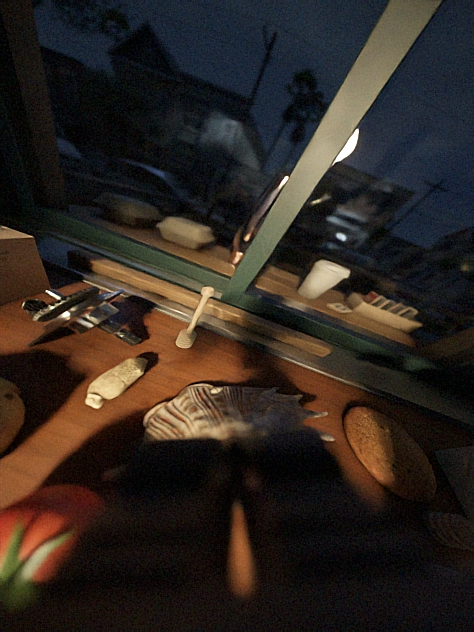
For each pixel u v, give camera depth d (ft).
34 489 0.320
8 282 0.588
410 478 0.525
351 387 0.850
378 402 0.822
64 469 0.350
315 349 0.891
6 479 0.319
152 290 0.885
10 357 0.484
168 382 0.571
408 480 0.519
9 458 0.340
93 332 0.637
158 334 0.731
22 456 0.347
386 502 0.487
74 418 0.420
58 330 0.552
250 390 0.619
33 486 0.322
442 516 0.464
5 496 0.304
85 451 0.380
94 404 0.416
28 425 0.385
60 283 0.795
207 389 0.571
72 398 0.452
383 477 0.515
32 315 0.607
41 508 0.238
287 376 0.771
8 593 0.190
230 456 0.215
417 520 0.475
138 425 0.450
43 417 0.404
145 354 0.631
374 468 0.529
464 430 0.856
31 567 0.201
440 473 0.617
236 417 0.434
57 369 0.497
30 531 0.218
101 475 0.359
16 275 0.597
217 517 0.185
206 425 0.414
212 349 0.759
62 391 0.457
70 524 0.235
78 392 0.467
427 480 0.540
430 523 0.467
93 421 0.427
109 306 0.566
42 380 0.463
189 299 0.868
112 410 0.458
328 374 0.876
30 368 0.477
